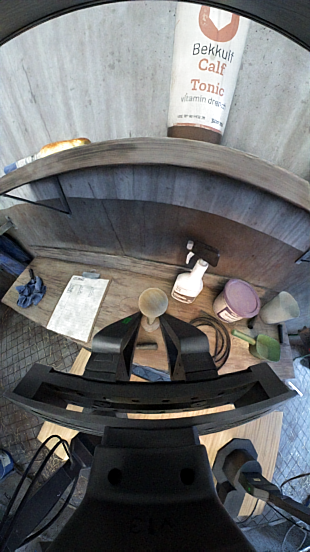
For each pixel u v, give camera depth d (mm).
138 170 227
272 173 54
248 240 300
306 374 833
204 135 79
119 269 568
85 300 470
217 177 200
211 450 245
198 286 376
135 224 365
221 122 67
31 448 480
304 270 291
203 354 63
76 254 538
